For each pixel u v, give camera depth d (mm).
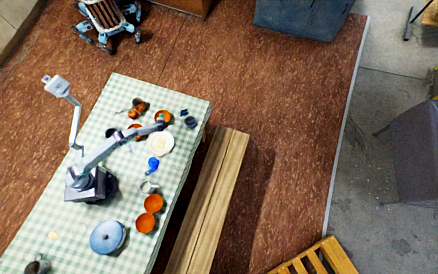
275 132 2807
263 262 2409
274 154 2728
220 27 3253
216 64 3086
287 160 2707
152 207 1826
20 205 2589
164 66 3078
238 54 3129
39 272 1652
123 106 2086
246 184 2628
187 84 3001
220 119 2859
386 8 3300
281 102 2923
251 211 2545
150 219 1800
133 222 1806
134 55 3124
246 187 2618
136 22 3225
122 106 2086
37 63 3076
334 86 2981
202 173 2211
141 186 1827
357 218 2532
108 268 1724
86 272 1721
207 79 3022
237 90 2975
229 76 3034
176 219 2525
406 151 2242
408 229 2510
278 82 3005
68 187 1669
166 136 1993
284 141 2774
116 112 2058
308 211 2547
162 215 1818
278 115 2872
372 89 2965
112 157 1953
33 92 2962
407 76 3009
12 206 2587
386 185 2631
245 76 3033
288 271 2372
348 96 2938
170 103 2095
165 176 1904
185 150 1967
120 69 3062
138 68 3068
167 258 2422
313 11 2841
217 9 3338
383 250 2452
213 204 2129
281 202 2572
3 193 2626
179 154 1957
